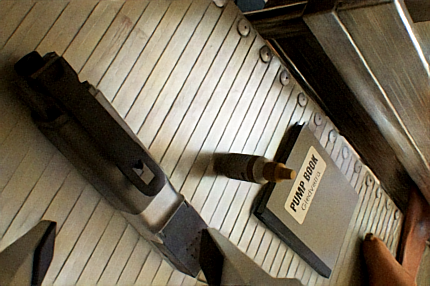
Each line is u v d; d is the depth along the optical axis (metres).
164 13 0.358
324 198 0.524
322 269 0.529
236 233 0.433
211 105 0.400
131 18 0.336
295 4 0.497
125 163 0.280
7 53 0.273
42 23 0.288
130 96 0.339
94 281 0.325
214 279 0.148
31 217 0.289
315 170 0.508
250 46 0.435
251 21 0.536
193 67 0.382
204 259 0.167
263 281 0.116
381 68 0.458
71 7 0.301
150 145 0.354
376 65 0.457
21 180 0.284
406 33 0.398
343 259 0.588
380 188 0.653
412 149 0.580
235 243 0.433
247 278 0.124
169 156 0.368
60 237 0.303
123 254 0.341
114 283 0.337
